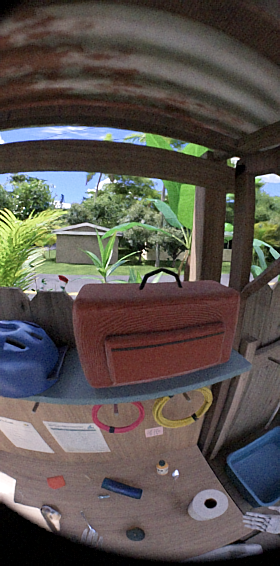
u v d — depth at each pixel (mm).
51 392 208
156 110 311
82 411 367
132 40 111
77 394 228
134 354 257
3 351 170
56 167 340
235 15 57
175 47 130
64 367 289
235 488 395
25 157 294
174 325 304
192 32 101
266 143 343
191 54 144
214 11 56
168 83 216
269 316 668
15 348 191
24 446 245
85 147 360
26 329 244
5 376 152
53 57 102
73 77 164
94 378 249
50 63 111
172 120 339
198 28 94
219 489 309
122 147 398
